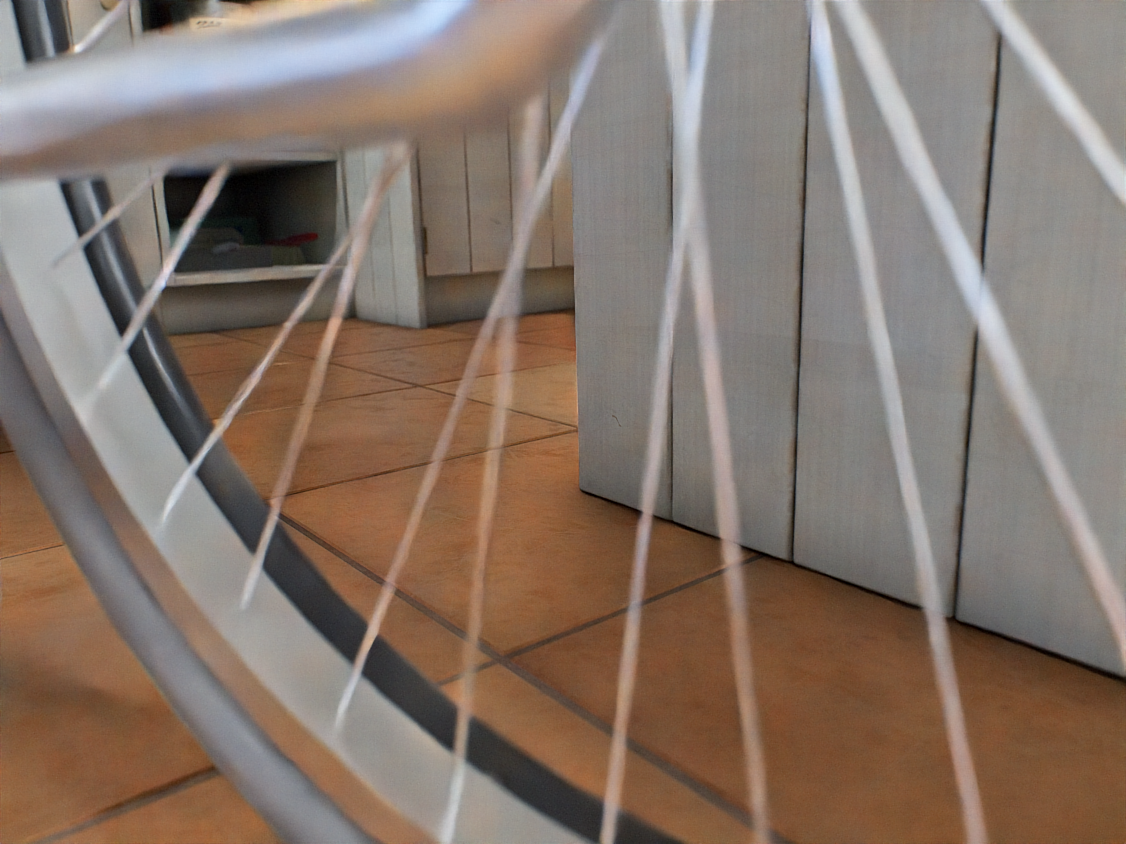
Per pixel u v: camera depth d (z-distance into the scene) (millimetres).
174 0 2013
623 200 582
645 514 188
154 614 271
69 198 304
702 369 551
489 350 1422
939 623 157
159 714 383
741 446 536
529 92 113
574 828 232
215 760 261
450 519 622
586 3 103
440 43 108
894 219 433
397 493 686
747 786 323
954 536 436
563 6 102
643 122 555
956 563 439
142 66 142
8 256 279
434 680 406
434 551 563
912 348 436
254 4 2074
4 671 425
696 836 298
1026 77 374
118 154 156
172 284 1691
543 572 524
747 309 514
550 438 842
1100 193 360
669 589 498
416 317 1726
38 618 483
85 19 1531
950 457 430
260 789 250
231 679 255
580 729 362
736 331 524
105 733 370
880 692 383
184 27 1732
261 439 873
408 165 1653
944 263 416
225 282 1752
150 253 1658
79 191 305
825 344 476
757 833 172
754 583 499
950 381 424
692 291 546
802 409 495
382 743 241
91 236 275
